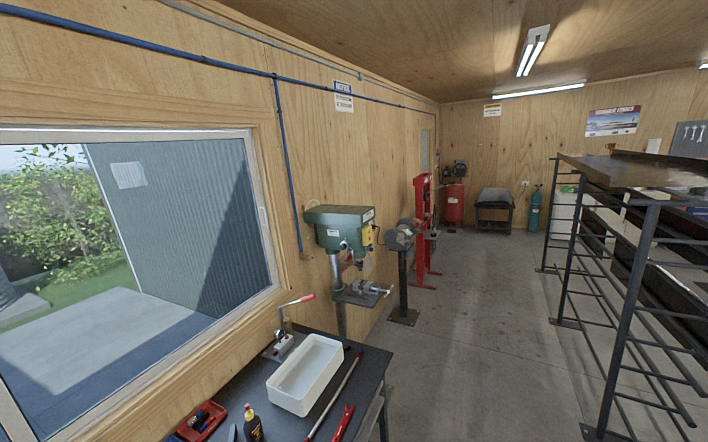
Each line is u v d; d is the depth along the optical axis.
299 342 1.477
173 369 1.079
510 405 1.961
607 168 2.062
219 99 1.154
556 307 2.963
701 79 3.791
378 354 1.357
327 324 2.069
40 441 0.798
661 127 4.086
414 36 1.656
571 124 4.525
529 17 1.535
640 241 1.343
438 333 2.731
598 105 4.310
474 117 5.150
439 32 1.626
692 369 2.159
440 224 6.036
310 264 1.826
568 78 3.692
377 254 2.895
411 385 2.183
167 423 1.053
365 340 2.726
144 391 0.993
